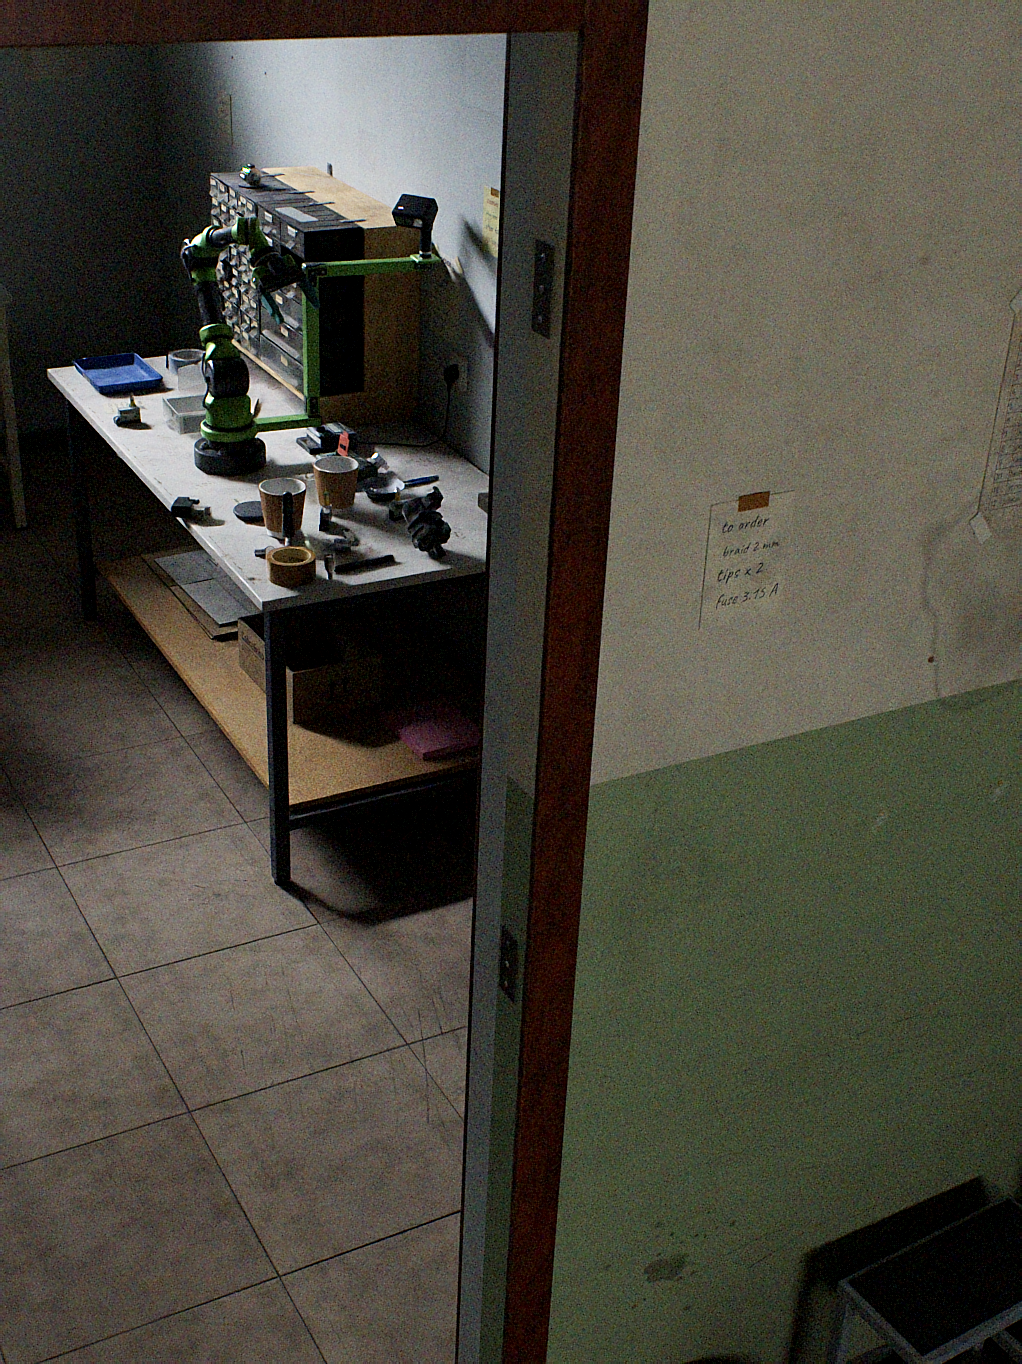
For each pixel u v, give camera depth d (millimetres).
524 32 1490
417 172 4285
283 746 3798
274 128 5035
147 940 3773
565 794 1913
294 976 3687
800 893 2203
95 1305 2897
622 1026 2153
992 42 1747
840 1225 2595
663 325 1709
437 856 4108
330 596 3635
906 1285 2460
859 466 1920
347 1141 3262
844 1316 2476
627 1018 2151
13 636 4990
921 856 2288
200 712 4657
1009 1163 2750
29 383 6152
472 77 3946
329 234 4362
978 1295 2450
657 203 1643
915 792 2222
